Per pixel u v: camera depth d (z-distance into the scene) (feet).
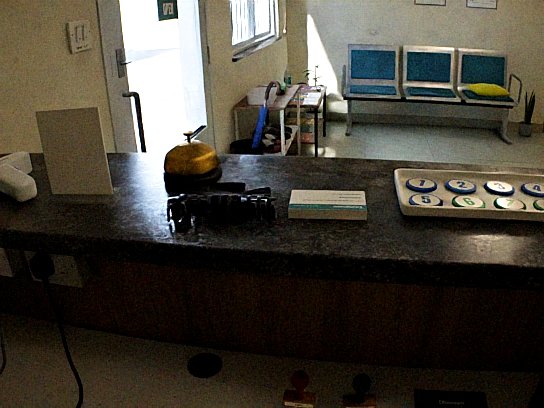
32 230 1.756
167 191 2.051
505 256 1.442
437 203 1.760
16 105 3.315
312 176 2.139
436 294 2.166
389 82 14.966
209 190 1.877
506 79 14.085
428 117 15.537
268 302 2.387
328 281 2.255
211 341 2.600
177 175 2.048
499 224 1.644
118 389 2.322
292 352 2.513
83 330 2.769
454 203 1.761
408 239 1.580
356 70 14.986
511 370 2.286
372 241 1.580
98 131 1.884
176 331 2.623
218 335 2.567
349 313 2.317
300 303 2.349
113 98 4.771
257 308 2.420
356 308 2.295
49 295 2.491
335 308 2.320
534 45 13.628
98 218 1.831
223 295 2.427
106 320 2.714
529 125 14.127
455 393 2.132
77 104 4.163
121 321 2.687
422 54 14.388
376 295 2.236
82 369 2.453
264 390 2.311
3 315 2.894
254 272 1.594
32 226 1.789
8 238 1.785
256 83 11.376
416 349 2.340
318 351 2.473
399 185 1.877
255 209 1.813
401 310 2.247
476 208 1.658
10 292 2.821
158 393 2.301
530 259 1.415
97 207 1.930
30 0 3.285
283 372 2.425
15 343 2.637
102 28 4.387
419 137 14.353
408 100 14.429
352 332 2.368
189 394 2.296
